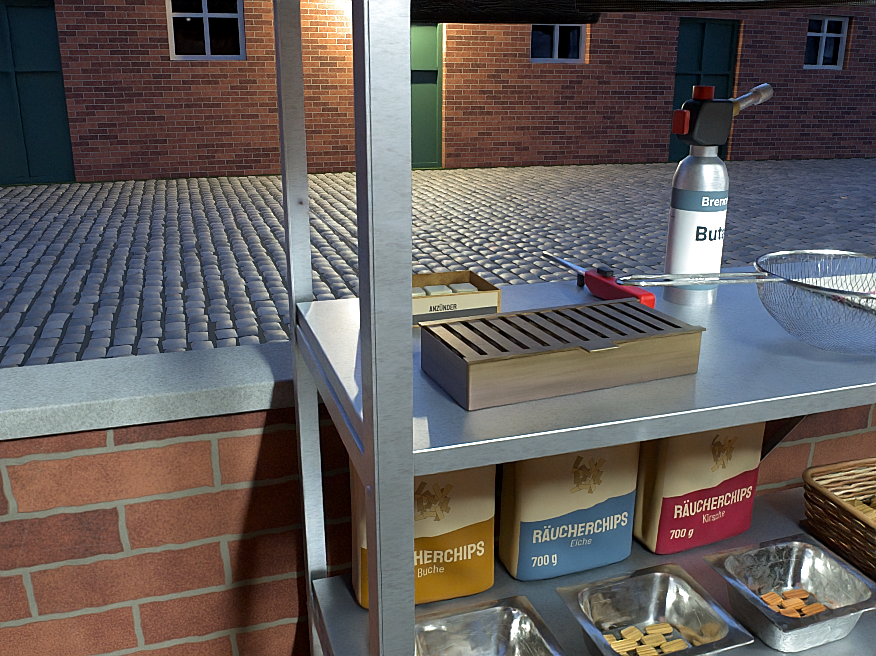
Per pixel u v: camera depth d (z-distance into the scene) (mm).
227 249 6489
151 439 997
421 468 595
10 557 984
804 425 1353
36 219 7788
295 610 1140
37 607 1015
